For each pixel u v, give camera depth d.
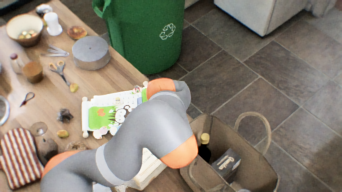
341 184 2.722
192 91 3.165
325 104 3.103
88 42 2.110
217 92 3.161
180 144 1.073
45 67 2.096
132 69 2.093
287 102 3.111
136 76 2.066
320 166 2.798
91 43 2.106
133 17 2.699
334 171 2.777
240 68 3.305
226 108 3.074
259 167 1.526
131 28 2.817
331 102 3.115
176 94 1.324
